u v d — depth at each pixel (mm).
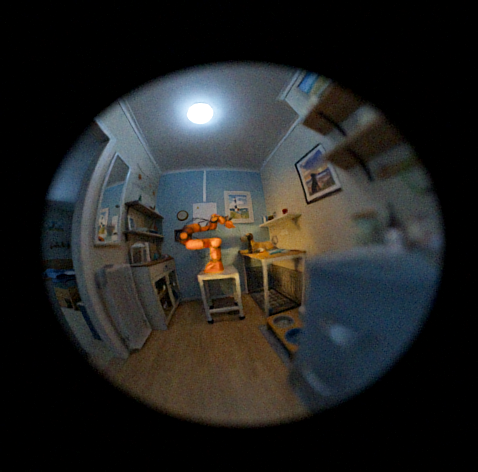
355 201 371
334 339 161
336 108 159
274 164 1448
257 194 1941
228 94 403
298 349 281
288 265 1520
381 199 244
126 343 410
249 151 1375
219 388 281
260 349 632
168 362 425
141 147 742
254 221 1912
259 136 1048
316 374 159
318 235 981
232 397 222
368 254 147
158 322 808
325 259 255
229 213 1800
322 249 948
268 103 512
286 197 1376
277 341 696
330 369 128
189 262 1645
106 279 422
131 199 860
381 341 62
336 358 131
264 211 1963
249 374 395
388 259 105
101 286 404
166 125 625
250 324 999
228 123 800
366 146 168
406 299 52
